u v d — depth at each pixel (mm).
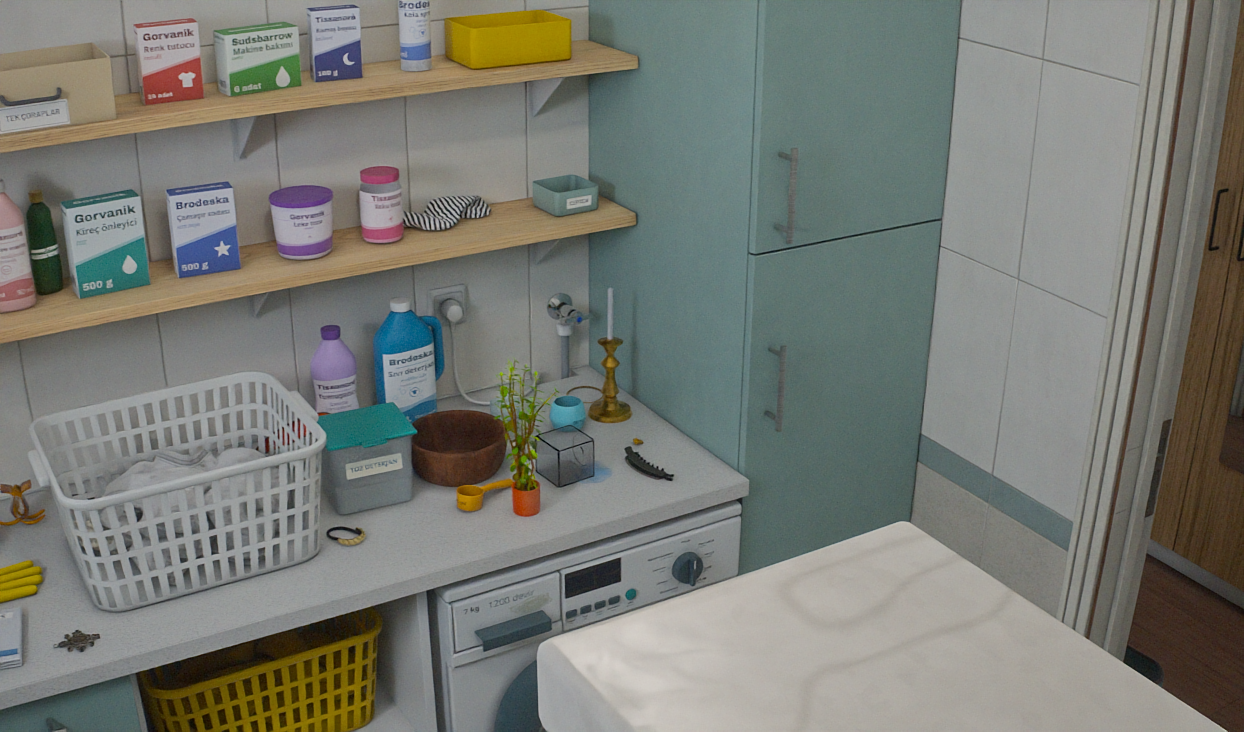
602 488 2476
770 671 235
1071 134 2252
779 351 2431
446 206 2612
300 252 2382
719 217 2422
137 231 2234
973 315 2555
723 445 2568
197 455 2346
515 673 2406
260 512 2209
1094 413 2317
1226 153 3394
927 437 2746
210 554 2116
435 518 2368
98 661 1957
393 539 2301
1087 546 2393
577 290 2897
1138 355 2224
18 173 2207
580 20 2668
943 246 2587
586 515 2387
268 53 2232
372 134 2527
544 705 245
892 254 2530
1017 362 2479
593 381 2899
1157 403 2270
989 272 2494
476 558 2252
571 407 2650
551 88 2595
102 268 2220
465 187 2670
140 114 2113
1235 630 3596
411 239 2504
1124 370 2242
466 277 2744
